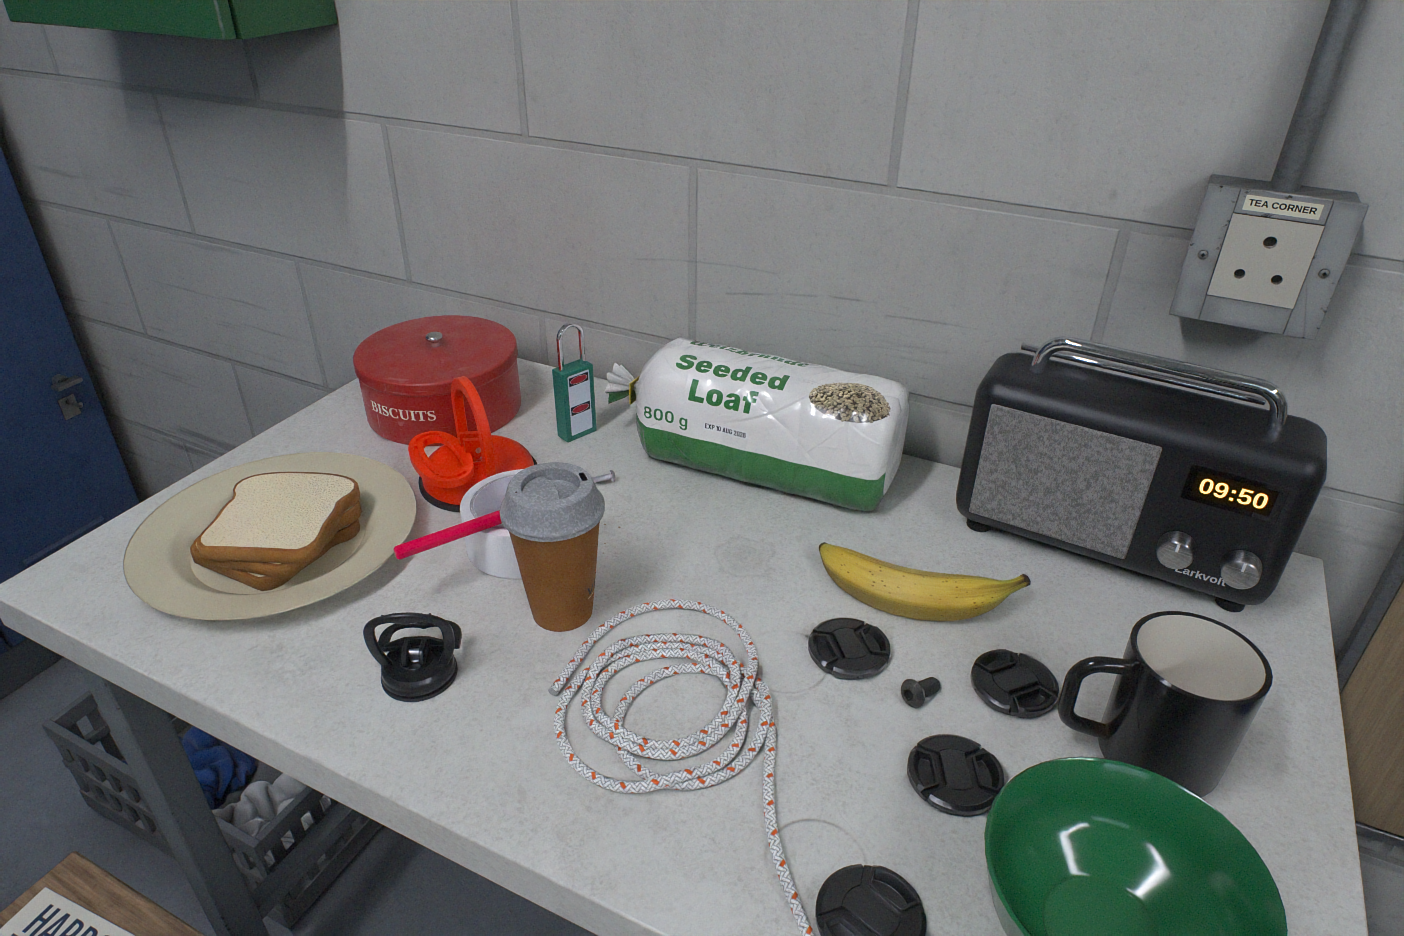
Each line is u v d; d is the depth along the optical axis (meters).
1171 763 0.565
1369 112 0.638
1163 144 0.706
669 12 0.831
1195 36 0.663
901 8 0.743
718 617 0.723
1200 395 0.724
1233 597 0.719
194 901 1.297
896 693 0.662
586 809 0.578
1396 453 0.738
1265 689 0.538
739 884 0.535
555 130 0.946
